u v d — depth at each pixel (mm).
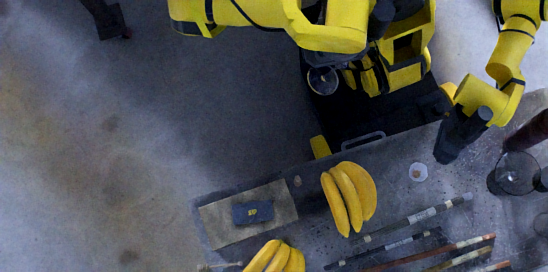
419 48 1748
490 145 1700
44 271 2329
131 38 2483
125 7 2499
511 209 1678
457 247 1638
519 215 1677
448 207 1651
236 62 2500
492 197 1679
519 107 1721
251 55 2509
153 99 2454
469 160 1689
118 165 2406
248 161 2445
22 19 2462
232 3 956
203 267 1578
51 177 2381
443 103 2318
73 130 2413
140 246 2368
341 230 1584
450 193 1672
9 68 2430
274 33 2529
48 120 2412
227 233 1576
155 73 2469
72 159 2397
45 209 2362
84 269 2341
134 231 2375
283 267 1534
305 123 2484
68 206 2370
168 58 2482
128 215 2382
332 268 1612
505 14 1400
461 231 1659
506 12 1393
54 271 2332
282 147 2463
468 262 1648
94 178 2392
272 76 2502
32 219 2354
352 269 1624
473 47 2583
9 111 2406
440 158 1450
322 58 1132
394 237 1644
